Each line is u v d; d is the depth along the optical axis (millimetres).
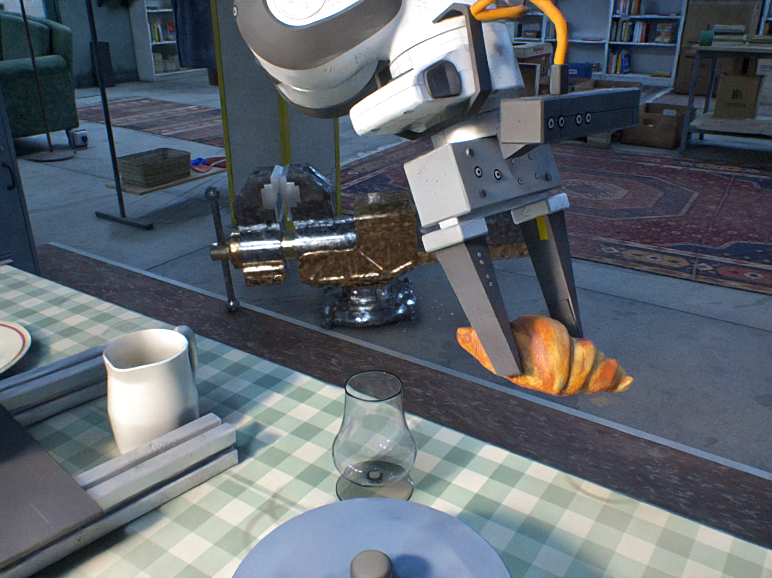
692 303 2789
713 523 1670
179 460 624
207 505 625
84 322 955
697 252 3294
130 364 704
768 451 1924
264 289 2911
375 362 2357
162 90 7973
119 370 631
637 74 8484
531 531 596
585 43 8803
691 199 4075
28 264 2869
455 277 482
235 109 3408
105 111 3469
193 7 3879
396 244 2546
